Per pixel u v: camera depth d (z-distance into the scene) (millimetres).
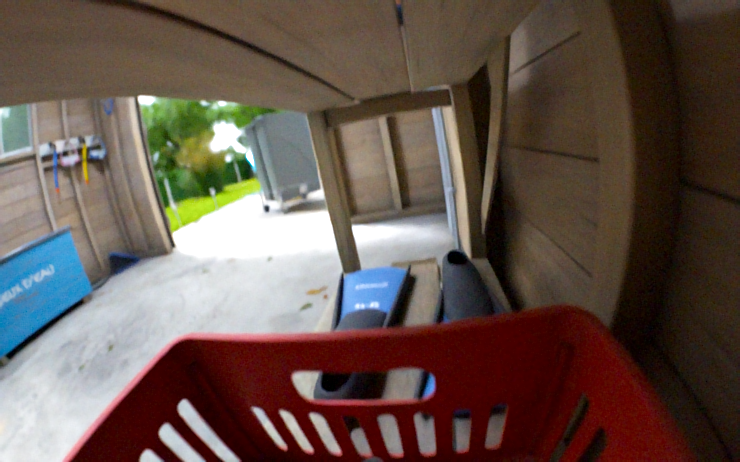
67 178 1395
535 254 412
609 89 109
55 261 998
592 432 103
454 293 431
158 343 713
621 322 141
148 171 1742
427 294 508
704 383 73
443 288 461
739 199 56
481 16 170
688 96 76
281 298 889
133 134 1586
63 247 1064
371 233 1365
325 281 953
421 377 297
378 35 201
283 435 215
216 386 203
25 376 482
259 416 439
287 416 295
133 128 1569
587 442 105
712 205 77
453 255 574
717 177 70
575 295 278
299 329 703
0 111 649
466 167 536
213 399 199
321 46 203
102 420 100
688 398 84
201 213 4234
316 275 1015
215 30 130
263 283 1033
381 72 330
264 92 303
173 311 921
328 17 152
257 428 218
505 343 151
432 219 1393
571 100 217
